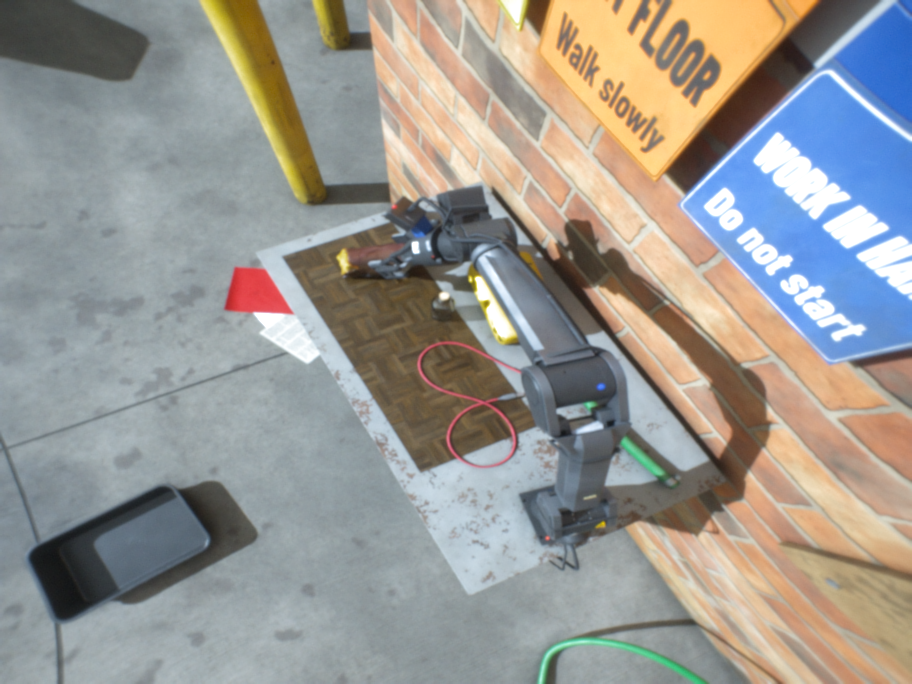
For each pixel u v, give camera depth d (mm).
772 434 668
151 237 1806
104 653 1389
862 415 529
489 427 814
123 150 1924
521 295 542
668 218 612
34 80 1996
